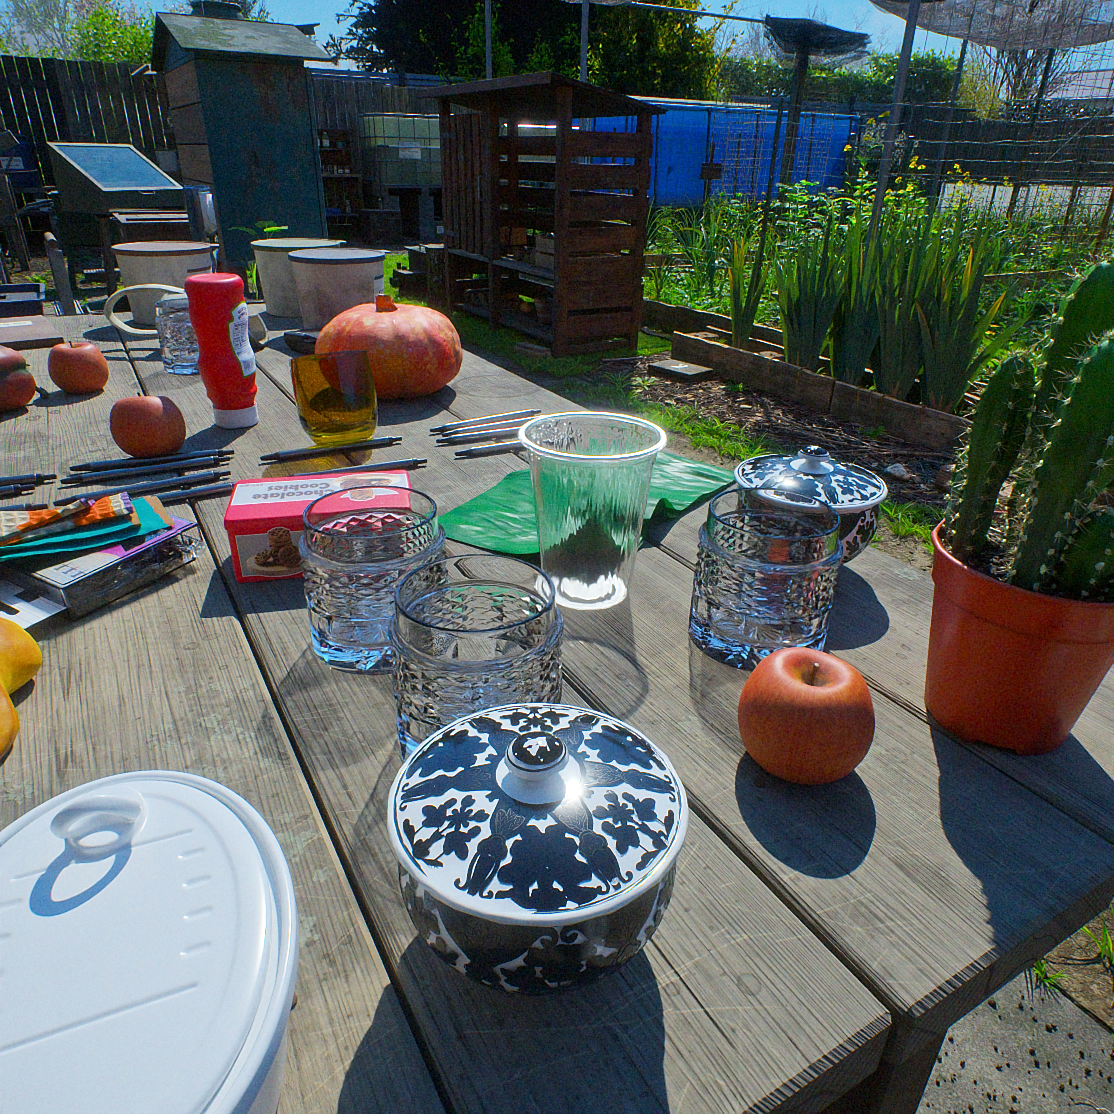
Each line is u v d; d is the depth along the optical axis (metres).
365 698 0.439
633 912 0.253
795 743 0.360
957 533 0.395
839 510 0.520
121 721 0.417
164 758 0.393
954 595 0.389
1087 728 0.428
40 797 0.367
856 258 3.611
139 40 10.791
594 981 0.260
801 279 3.833
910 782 0.387
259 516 0.535
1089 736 0.422
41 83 8.732
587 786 0.272
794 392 3.876
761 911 0.320
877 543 2.456
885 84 19.571
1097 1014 1.105
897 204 10.621
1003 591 0.364
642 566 0.587
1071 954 1.189
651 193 10.449
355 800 0.370
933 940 0.309
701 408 3.779
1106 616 0.352
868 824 0.362
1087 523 0.350
